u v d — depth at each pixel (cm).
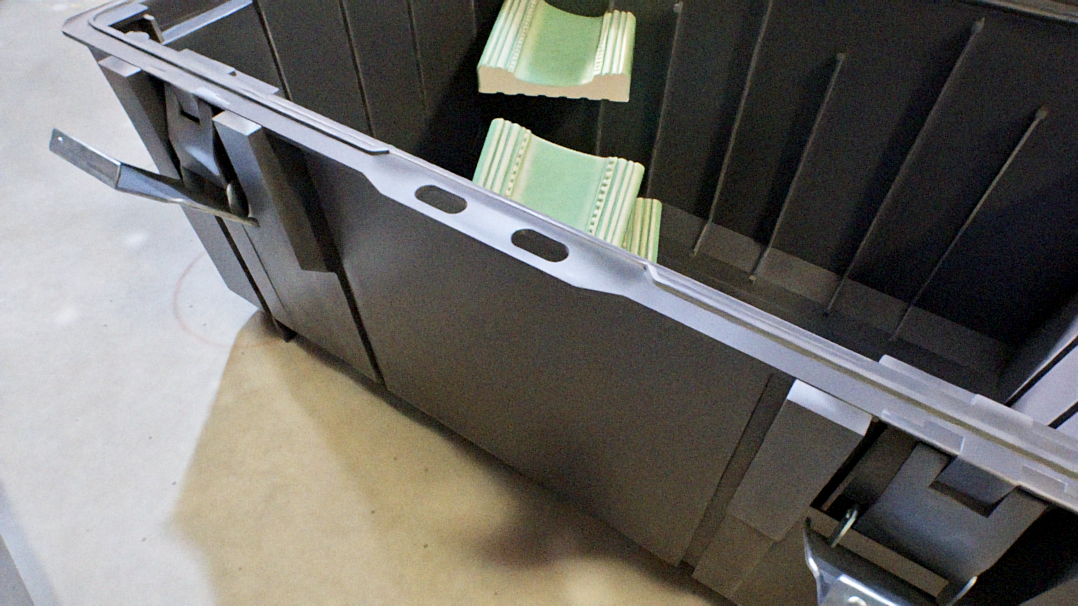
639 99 49.4
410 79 50.3
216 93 27.8
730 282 51.3
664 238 54.4
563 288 23.7
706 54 44.1
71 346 48.6
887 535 19.4
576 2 47.1
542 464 36.3
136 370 47.2
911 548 19.2
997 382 45.2
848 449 18.0
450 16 50.9
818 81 41.1
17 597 29.1
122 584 37.5
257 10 36.7
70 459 42.6
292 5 38.7
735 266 52.4
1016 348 44.9
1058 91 34.4
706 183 50.9
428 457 42.9
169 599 37.0
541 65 43.2
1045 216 38.6
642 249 41.5
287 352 48.4
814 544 20.3
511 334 28.2
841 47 39.0
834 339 47.6
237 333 49.5
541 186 40.4
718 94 45.5
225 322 50.2
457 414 38.5
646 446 28.2
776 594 31.0
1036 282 41.4
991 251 41.7
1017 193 38.7
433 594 37.4
